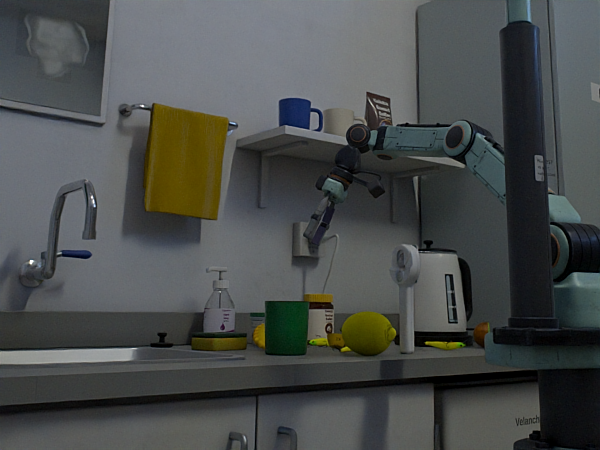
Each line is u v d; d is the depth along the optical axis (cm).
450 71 217.7
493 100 203.7
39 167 150.9
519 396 146.3
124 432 93.6
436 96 220.4
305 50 201.7
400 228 213.6
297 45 200.2
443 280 171.4
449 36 220.1
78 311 148.3
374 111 199.2
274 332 129.7
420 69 227.3
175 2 177.9
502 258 193.4
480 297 196.9
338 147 180.8
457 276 174.1
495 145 116.5
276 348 129.0
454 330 168.6
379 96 204.1
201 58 180.0
